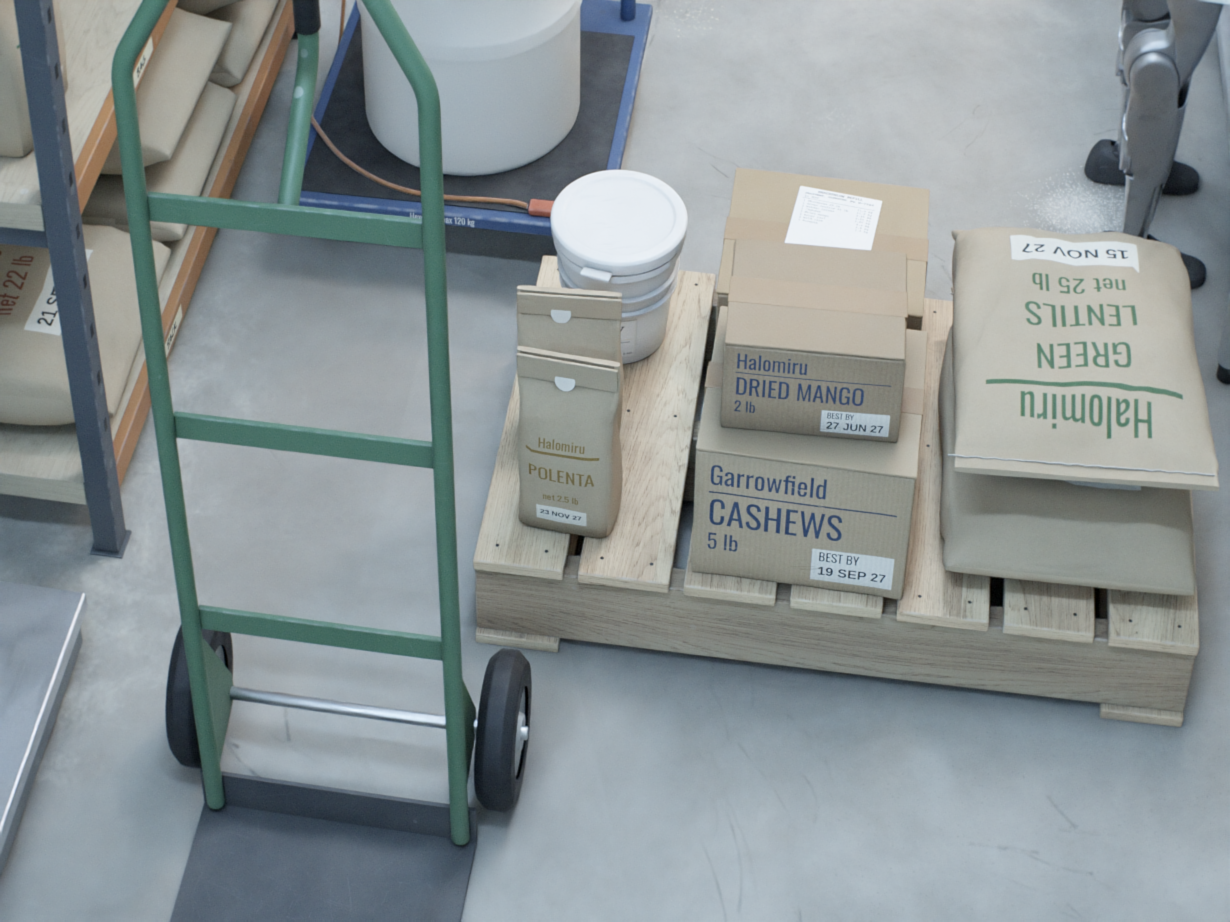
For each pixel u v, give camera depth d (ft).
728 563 10.776
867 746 10.796
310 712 10.887
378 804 10.325
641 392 11.655
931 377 11.757
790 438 10.454
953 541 10.700
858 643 10.892
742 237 11.388
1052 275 11.042
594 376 10.545
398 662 11.103
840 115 14.043
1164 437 10.353
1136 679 10.782
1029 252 11.195
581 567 10.857
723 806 10.555
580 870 10.306
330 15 14.696
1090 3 14.926
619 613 10.995
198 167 12.612
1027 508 10.669
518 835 10.430
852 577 10.705
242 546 11.595
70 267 10.507
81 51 11.133
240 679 11.014
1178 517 10.663
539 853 10.365
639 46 13.697
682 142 13.838
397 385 12.394
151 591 11.381
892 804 10.569
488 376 12.449
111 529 11.440
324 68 14.309
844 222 11.474
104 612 11.283
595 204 11.618
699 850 10.387
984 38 14.624
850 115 14.045
